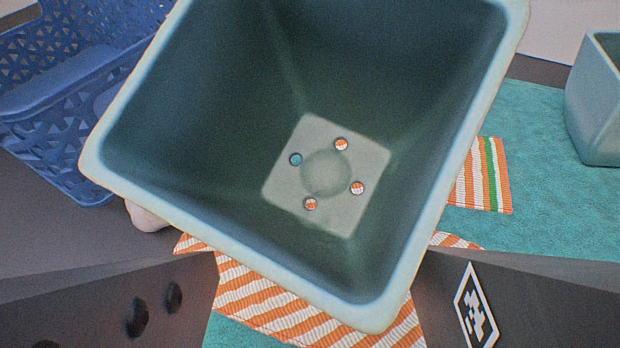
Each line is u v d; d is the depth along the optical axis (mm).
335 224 167
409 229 86
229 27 124
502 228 290
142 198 91
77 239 314
